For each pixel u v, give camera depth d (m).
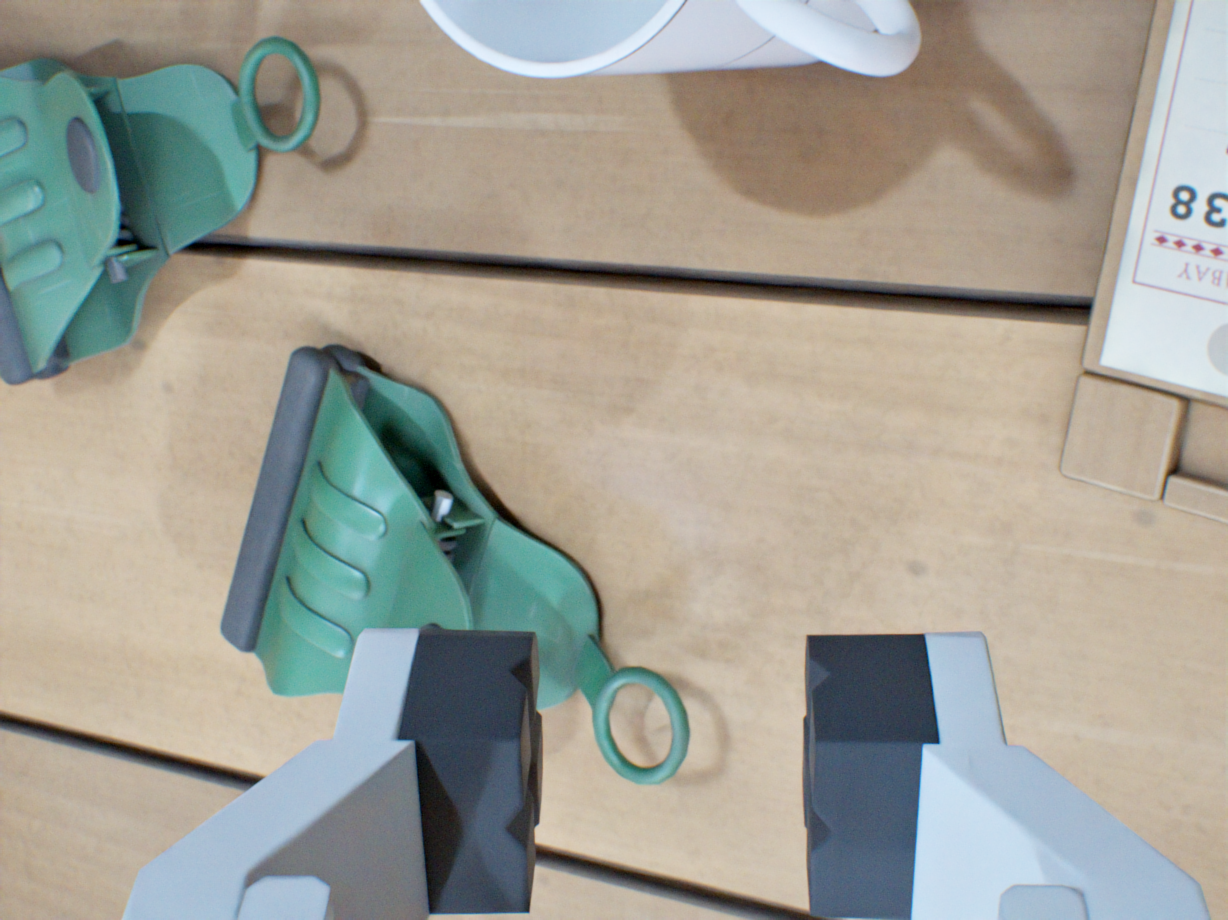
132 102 0.530
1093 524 0.422
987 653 0.170
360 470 0.483
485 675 0.169
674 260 0.464
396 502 0.480
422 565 0.473
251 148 0.517
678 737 0.461
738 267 0.455
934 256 0.430
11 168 0.528
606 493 0.484
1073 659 0.429
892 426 0.442
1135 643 0.421
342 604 0.494
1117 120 0.405
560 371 0.485
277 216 0.523
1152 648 0.420
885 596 0.450
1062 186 0.413
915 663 0.169
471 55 0.483
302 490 0.507
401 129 0.498
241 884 0.146
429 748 0.163
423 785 0.165
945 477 0.437
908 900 0.169
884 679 0.167
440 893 0.170
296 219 0.520
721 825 0.482
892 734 0.161
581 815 0.503
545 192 0.479
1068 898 0.143
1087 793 0.432
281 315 0.527
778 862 0.476
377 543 0.485
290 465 0.506
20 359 0.551
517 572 0.492
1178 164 0.394
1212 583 0.411
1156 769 0.423
